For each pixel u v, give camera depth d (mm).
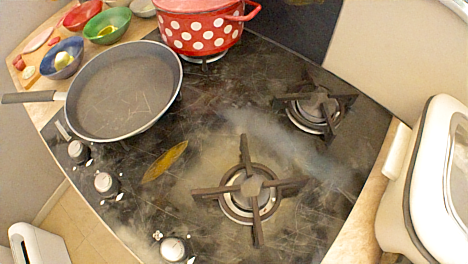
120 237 356
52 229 1181
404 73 402
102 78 447
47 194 1176
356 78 498
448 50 294
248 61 534
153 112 409
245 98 486
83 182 396
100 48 571
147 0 633
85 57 557
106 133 389
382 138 453
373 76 463
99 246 1171
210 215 381
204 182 406
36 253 810
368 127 464
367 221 382
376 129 462
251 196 370
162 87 435
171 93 428
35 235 881
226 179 392
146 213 378
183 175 410
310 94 441
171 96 423
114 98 423
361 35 414
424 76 370
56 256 979
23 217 1036
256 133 450
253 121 462
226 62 531
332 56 500
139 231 363
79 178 399
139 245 353
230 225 375
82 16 622
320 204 391
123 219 371
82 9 612
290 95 438
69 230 1193
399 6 312
